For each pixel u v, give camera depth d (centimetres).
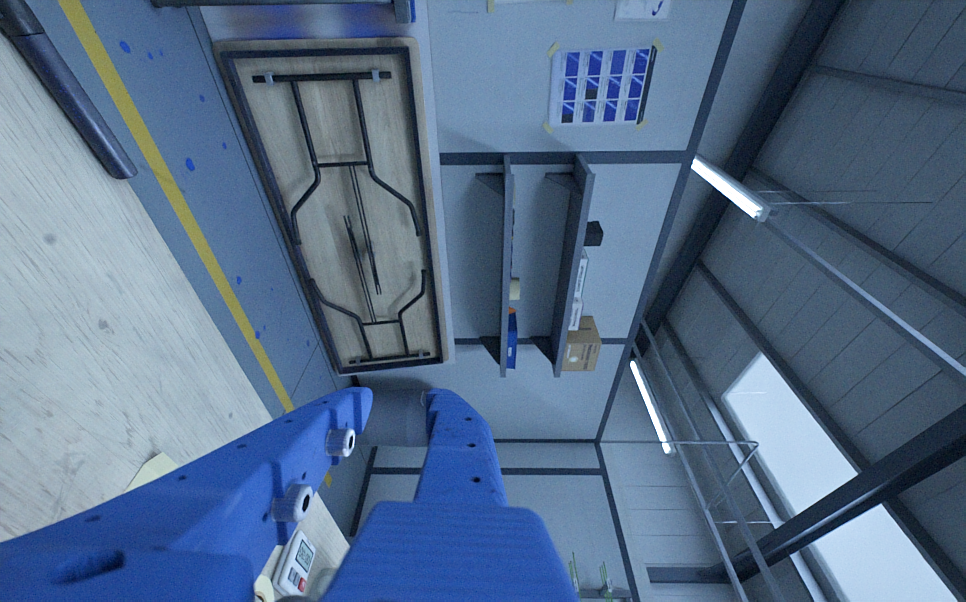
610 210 195.3
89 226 26.3
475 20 146.7
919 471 305.2
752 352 504.5
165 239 118.9
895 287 348.7
